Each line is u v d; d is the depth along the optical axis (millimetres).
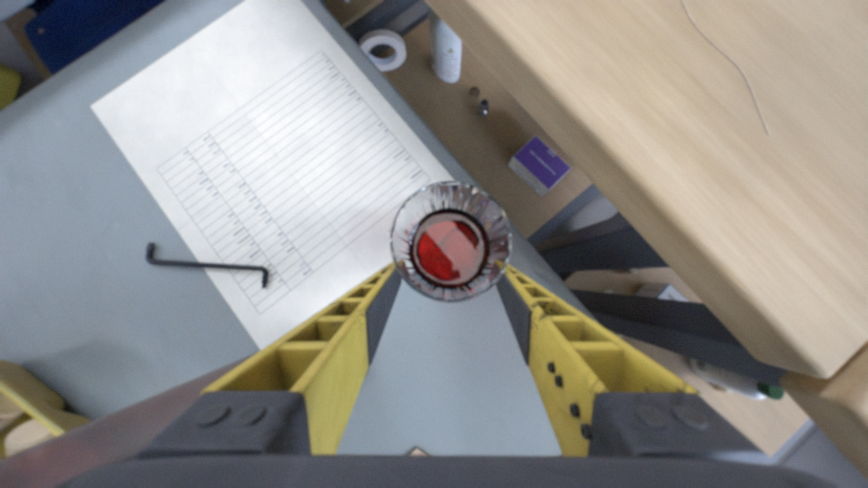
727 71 139
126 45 277
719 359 247
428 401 232
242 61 273
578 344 73
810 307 124
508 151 847
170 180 258
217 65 273
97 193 258
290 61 273
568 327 87
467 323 240
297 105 267
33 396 206
